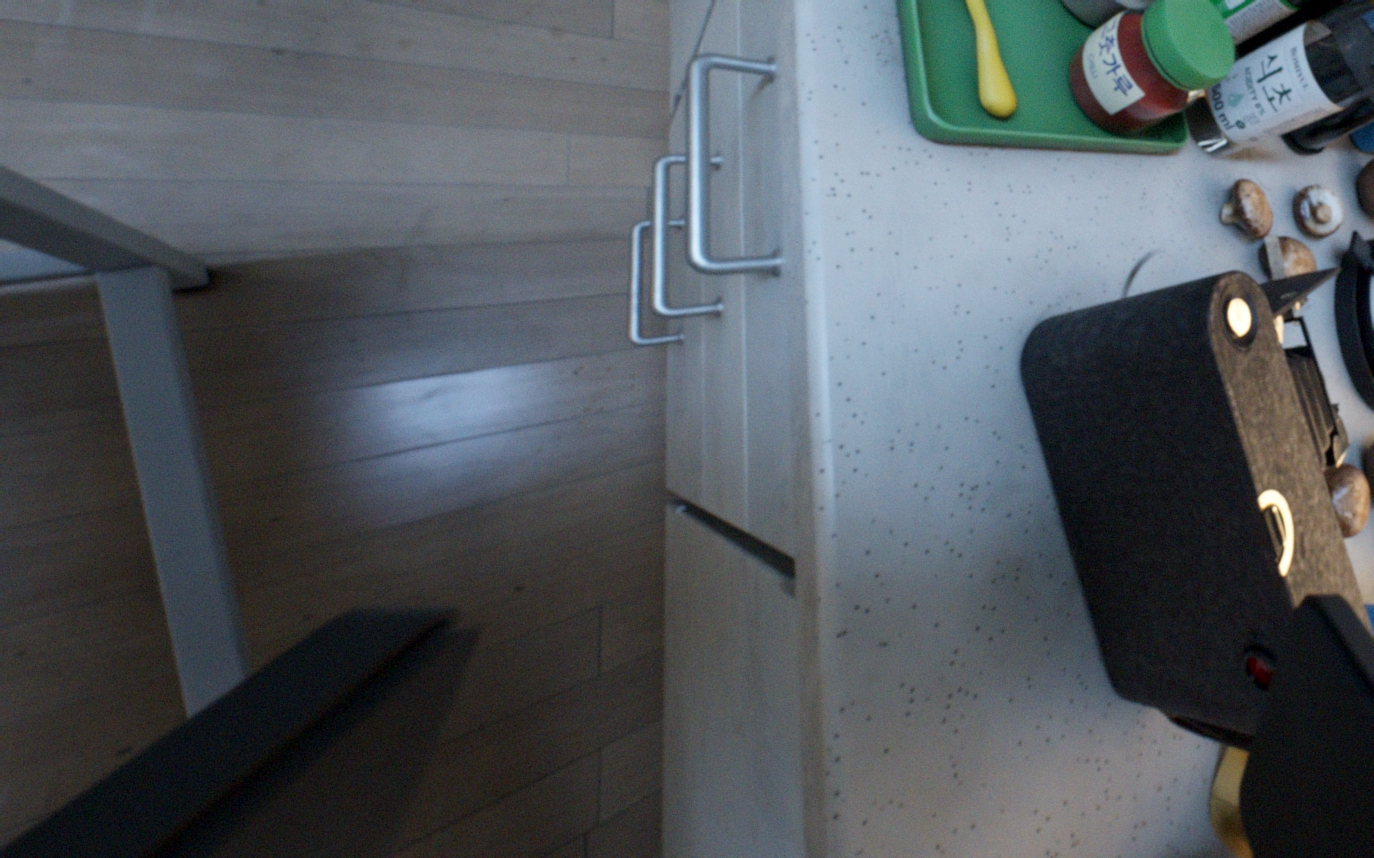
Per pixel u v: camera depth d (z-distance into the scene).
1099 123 0.334
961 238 0.260
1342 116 0.480
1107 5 0.336
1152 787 0.259
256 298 0.538
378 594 0.545
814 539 0.196
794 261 0.225
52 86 0.494
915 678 0.203
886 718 0.194
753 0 0.394
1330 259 0.520
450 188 0.641
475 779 0.557
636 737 0.637
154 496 0.424
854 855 0.179
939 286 0.247
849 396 0.211
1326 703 0.067
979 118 0.281
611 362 0.698
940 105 0.267
